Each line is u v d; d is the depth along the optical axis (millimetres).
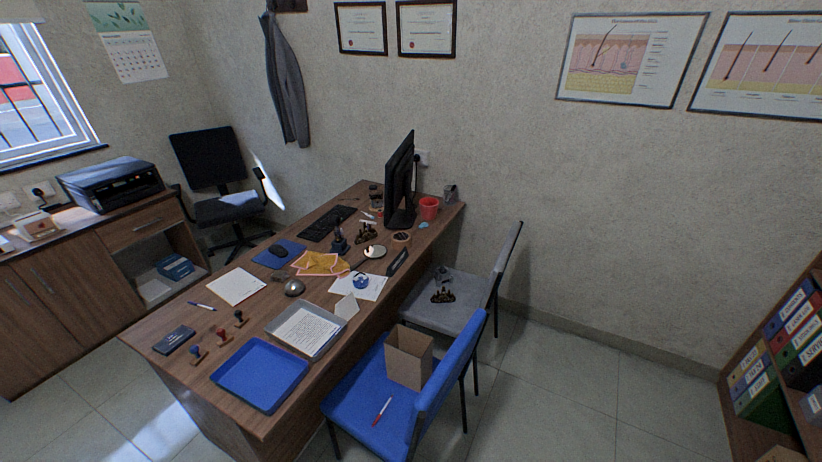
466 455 1538
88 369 1939
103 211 1908
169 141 2476
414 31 1634
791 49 1098
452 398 1764
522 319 2205
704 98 1259
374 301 1318
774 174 1279
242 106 2502
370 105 1972
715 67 1203
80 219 1880
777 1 1065
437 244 2279
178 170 2582
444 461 1519
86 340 1962
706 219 1460
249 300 1332
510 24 1437
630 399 1746
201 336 1187
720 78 1211
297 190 2699
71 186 1877
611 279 1810
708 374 1812
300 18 1900
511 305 2229
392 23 1671
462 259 2241
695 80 1250
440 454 1543
